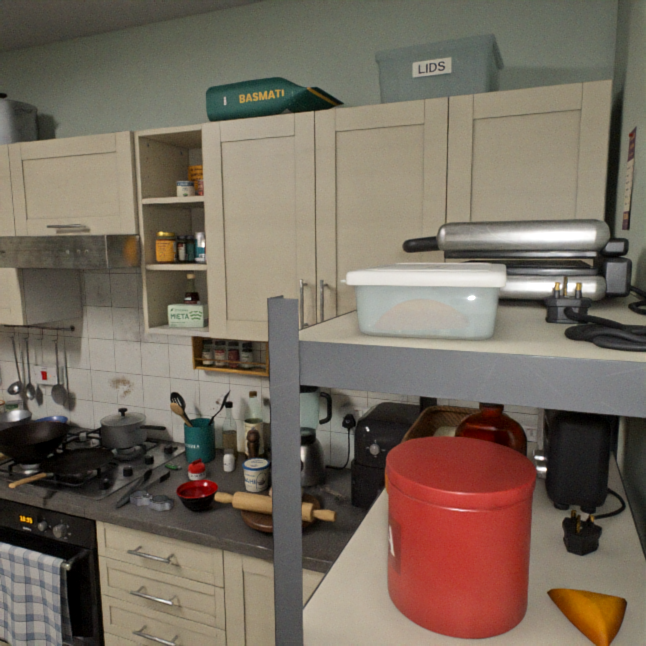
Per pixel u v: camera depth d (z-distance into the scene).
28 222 2.155
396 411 1.814
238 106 1.772
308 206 1.702
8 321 2.271
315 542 1.598
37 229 2.142
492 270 0.514
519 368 0.442
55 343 2.542
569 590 0.611
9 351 2.746
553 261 0.902
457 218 1.538
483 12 1.735
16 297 2.234
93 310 2.502
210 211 1.836
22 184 2.139
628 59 1.305
